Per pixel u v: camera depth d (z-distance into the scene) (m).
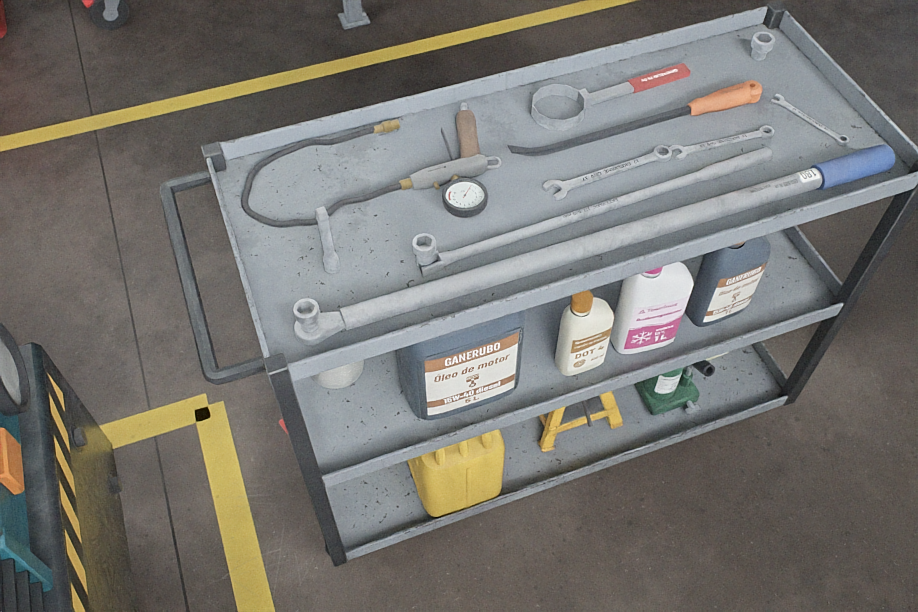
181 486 1.962
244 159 1.413
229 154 1.404
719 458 2.003
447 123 1.463
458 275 1.230
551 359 1.597
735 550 1.879
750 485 1.965
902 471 1.987
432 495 1.675
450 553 1.874
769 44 1.521
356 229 1.328
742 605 1.812
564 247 1.259
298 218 1.340
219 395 2.097
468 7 2.971
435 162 1.410
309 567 1.856
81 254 2.347
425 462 1.608
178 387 2.110
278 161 1.411
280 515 1.923
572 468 1.844
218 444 2.021
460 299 1.252
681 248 1.266
